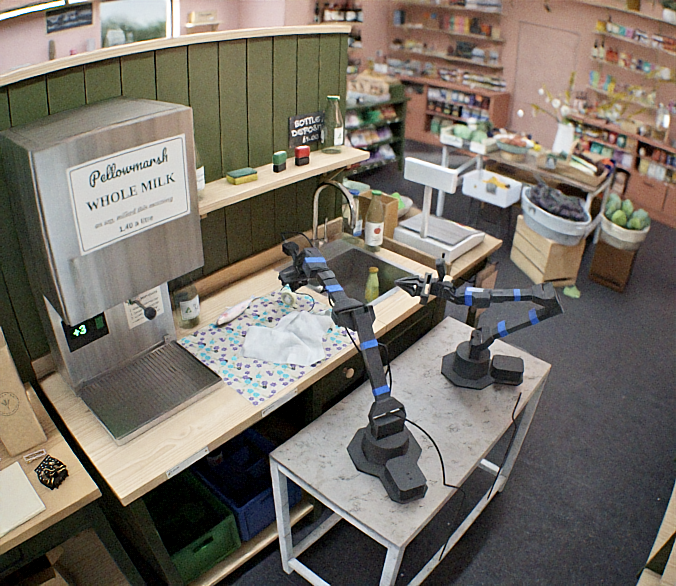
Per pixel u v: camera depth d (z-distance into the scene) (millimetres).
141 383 1421
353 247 2251
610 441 2416
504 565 1839
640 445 2367
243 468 2005
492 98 6157
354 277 2299
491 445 1475
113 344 1432
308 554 1912
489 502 2139
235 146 1755
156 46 1336
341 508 1271
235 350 1621
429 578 1810
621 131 5119
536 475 2260
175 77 1451
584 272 4037
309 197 2159
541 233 3653
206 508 1856
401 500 1280
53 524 1065
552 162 3846
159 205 1124
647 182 5131
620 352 3091
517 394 1650
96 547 1683
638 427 2486
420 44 7084
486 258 2505
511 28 6041
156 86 1416
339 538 1987
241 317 1778
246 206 1911
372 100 5189
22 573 1375
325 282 1535
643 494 2076
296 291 1932
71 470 1149
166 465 1207
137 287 1162
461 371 1704
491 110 6244
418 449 1438
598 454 2344
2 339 1125
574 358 3044
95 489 1111
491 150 4291
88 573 1570
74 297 1032
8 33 4074
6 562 959
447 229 2342
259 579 1792
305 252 1622
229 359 1582
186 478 1859
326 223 2139
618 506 2038
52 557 1294
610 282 3909
